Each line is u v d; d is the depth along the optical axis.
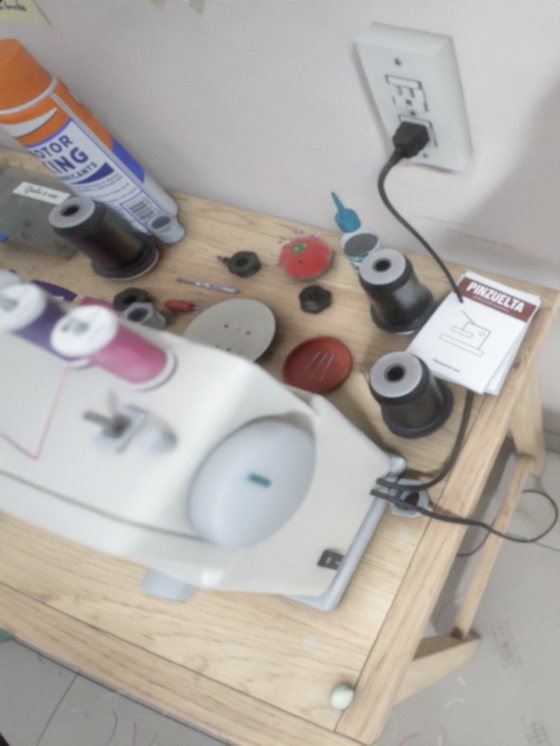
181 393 0.268
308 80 0.497
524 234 0.604
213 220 0.712
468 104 0.462
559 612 1.144
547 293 0.647
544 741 1.028
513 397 0.576
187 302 0.642
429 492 0.524
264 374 0.291
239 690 0.441
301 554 0.387
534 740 1.029
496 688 1.073
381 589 0.479
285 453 0.286
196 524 0.261
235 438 0.271
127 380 0.259
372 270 0.542
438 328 0.591
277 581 0.366
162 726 1.040
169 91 0.578
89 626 0.464
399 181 0.590
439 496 0.522
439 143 0.473
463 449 0.547
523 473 1.098
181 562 0.271
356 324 0.625
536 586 1.170
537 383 0.848
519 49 0.400
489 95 0.447
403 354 0.492
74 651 0.454
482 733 1.035
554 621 1.135
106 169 0.610
